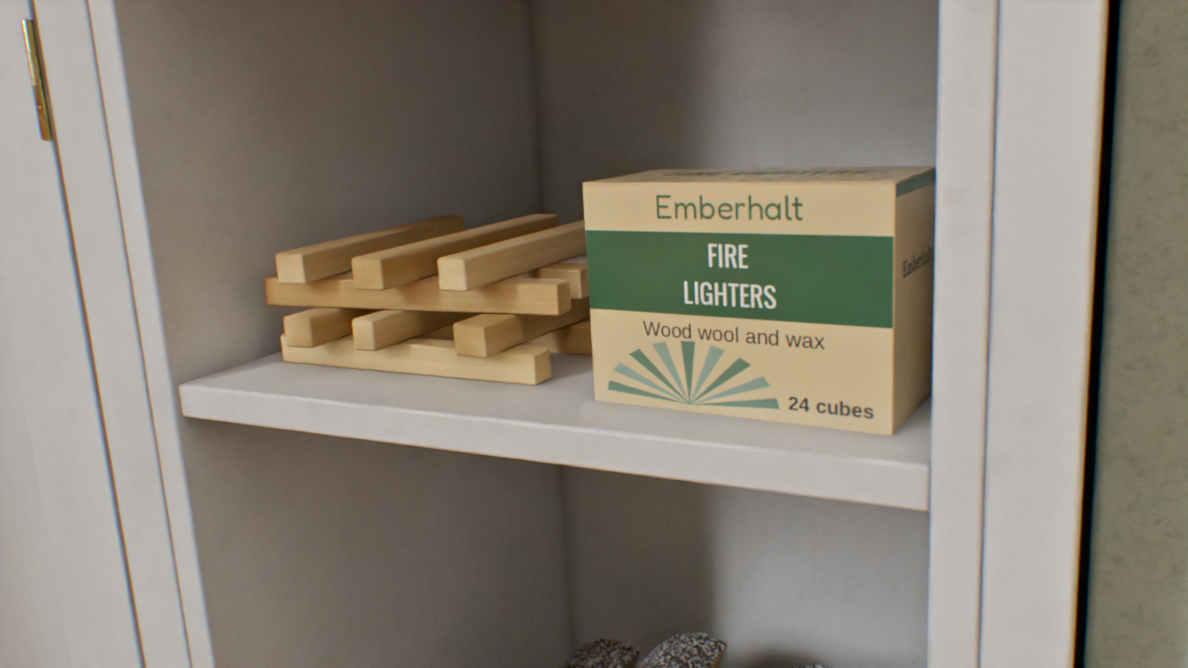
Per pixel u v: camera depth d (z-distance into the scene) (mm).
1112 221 387
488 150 790
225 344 571
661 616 906
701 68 779
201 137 549
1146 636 413
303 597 637
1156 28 366
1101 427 404
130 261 532
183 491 554
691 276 433
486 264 501
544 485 894
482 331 491
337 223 645
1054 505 348
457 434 464
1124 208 383
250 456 592
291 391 517
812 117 749
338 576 664
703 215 424
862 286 396
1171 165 373
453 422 464
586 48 818
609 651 803
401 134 696
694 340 439
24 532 645
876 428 406
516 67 818
